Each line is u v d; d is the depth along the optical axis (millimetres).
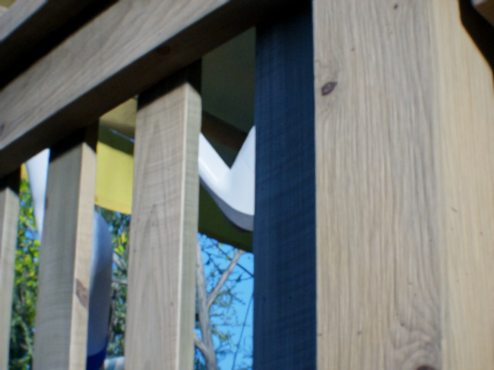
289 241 599
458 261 434
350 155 486
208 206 4552
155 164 736
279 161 624
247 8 652
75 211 816
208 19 667
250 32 3996
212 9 656
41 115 825
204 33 684
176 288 679
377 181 468
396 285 443
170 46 702
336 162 493
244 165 1515
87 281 802
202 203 4521
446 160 445
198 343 10619
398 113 467
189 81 730
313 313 568
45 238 849
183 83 731
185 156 709
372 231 463
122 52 738
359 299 459
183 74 734
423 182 444
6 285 910
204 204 4531
